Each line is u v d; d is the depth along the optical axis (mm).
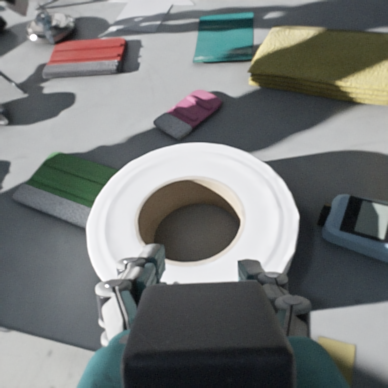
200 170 288
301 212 312
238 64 424
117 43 462
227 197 290
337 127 355
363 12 442
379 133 344
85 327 286
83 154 384
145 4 518
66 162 371
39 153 394
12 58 496
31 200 349
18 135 414
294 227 251
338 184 321
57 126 412
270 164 343
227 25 464
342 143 344
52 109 429
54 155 379
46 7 555
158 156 302
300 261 290
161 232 321
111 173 355
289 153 347
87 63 451
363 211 274
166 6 508
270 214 259
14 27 538
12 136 414
